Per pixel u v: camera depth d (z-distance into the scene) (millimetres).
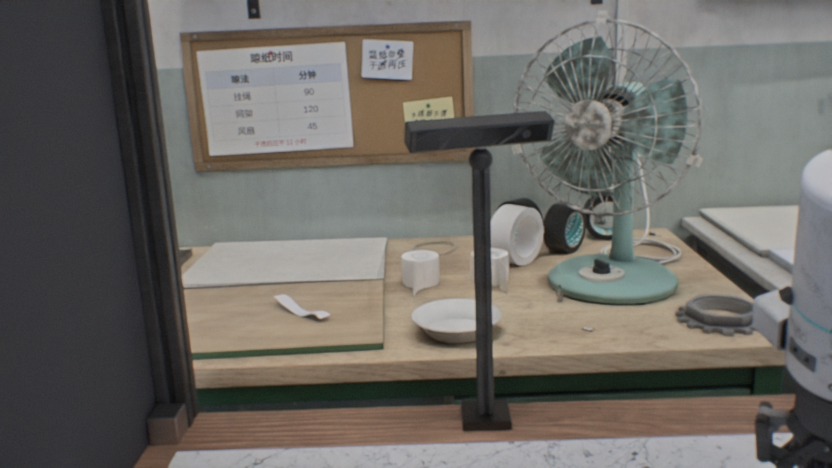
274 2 1558
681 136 1148
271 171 1645
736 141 1634
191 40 1563
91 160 820
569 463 870
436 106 1603
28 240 687
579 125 1168
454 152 1624
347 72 1586
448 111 1606
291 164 1628
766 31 1577
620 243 1326
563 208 1487
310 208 1666
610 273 1268
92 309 810
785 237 1426
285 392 1106
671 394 1103
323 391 1105
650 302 1237
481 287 926
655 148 1171
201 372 1067
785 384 1777
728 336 1097
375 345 1097
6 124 658
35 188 702
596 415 977
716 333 1108
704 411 976
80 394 776
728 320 1109
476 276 921
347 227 1677
